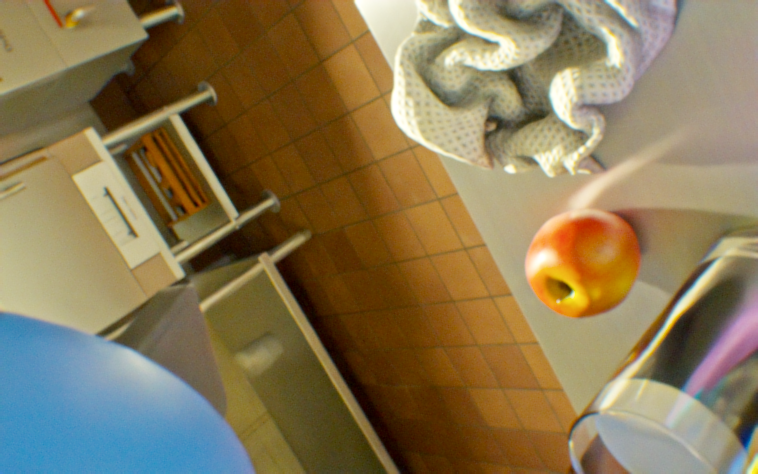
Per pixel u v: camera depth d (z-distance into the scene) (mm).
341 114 1980
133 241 2086
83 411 54
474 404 2256
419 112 396
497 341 2020
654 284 423
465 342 2124
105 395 56
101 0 2080
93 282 1987
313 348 2318
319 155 2145
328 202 2238
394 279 2207
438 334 2197
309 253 2471
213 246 2906
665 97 361
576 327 485
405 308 2246
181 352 87
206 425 62
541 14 365
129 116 2790
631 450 317
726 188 363
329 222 2291
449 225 1910
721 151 355
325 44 1880
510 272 501
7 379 53
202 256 2870
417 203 1953
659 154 379
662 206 393
